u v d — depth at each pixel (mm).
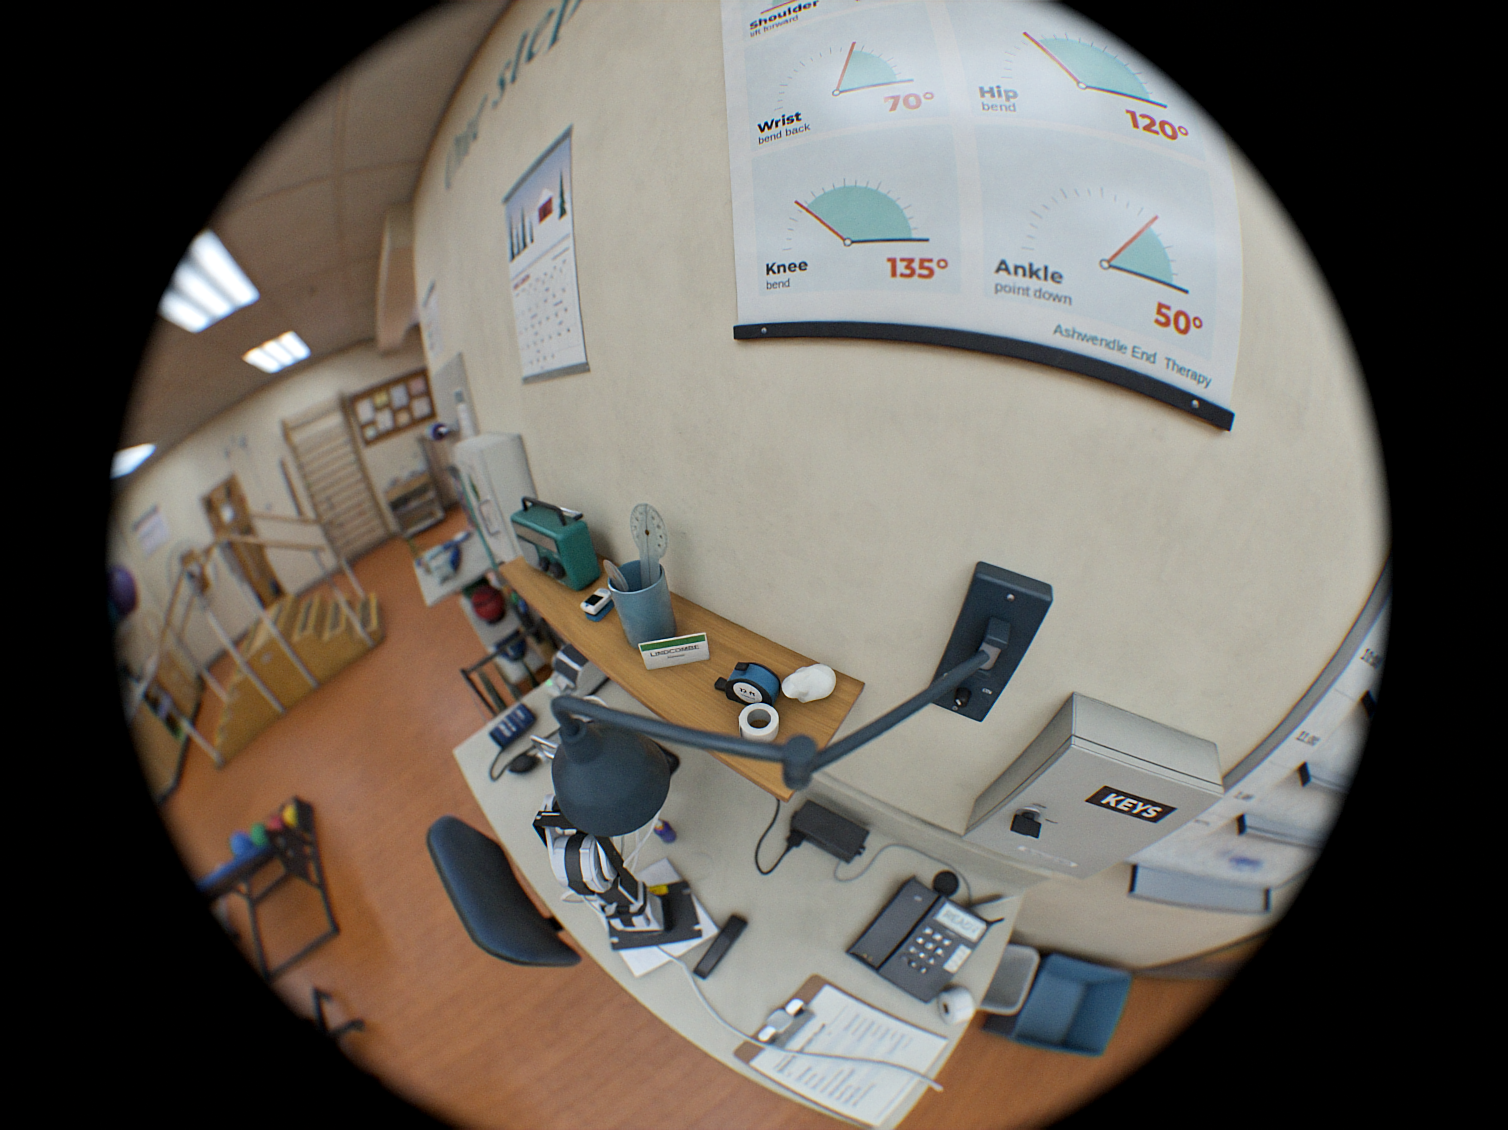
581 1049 408
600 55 165
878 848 593
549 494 854
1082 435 202
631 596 488
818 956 415
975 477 278
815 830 597
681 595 666
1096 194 94
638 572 564
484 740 810
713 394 408
